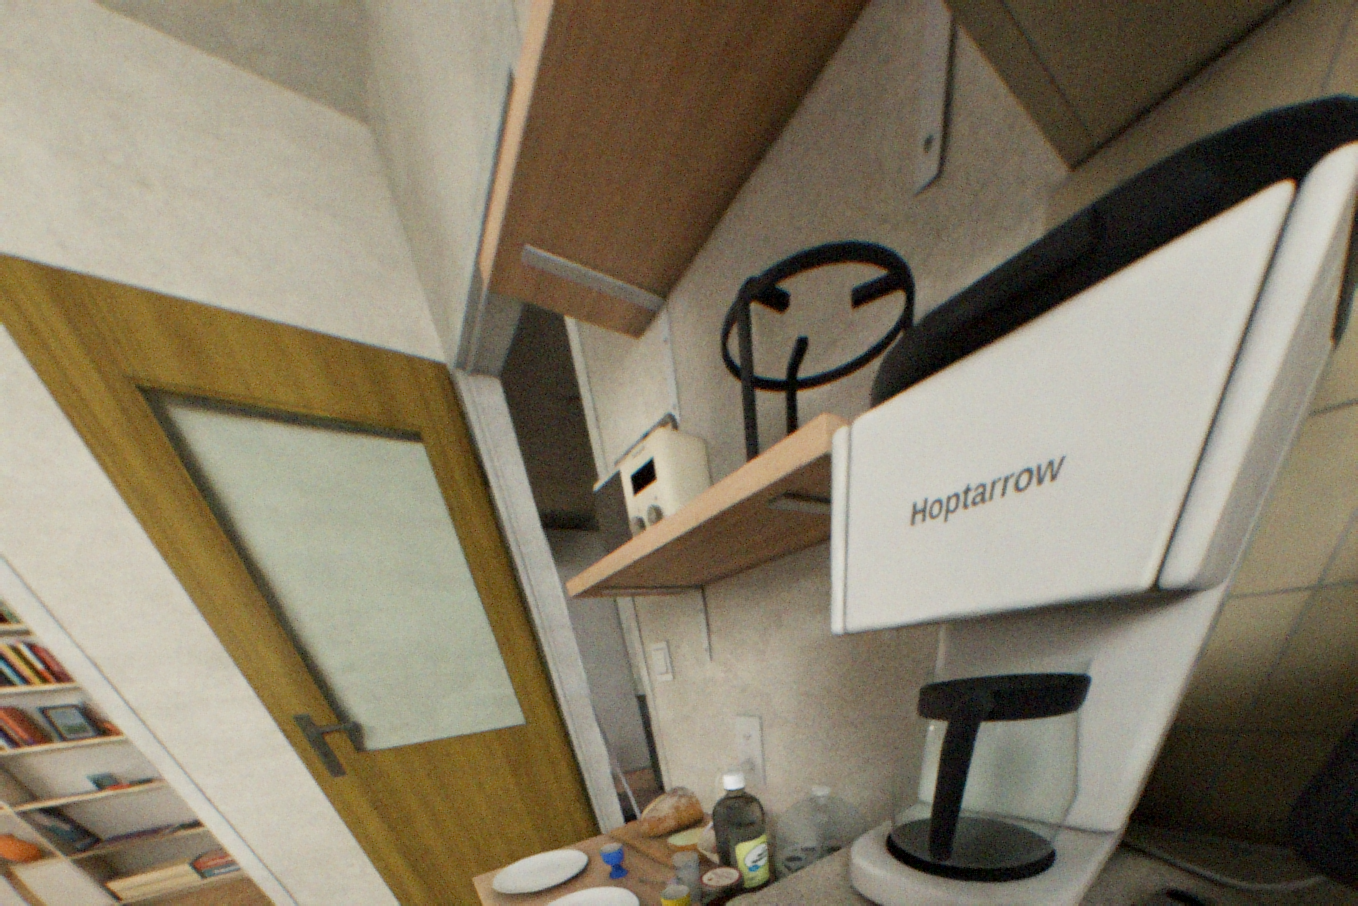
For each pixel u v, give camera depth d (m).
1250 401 0.133
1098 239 0.138
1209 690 0.351
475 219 0.876
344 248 1.113
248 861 1.414
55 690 2.522
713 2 0.339
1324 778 0.230
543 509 3.616
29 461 0.964
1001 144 0.327
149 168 0.930
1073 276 0.147
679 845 0.870
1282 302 0.123
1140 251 0.138
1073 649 0.302
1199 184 0.126
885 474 0.213
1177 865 0.354
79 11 0.837
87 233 0.915
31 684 2.424
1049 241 0.139
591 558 3.975
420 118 0.891
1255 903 0.304
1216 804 0.375
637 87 0.383
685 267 0.563
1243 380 0.132
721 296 0.546
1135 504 0.159
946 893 0.291
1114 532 0.165
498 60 0.665
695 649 0.896
